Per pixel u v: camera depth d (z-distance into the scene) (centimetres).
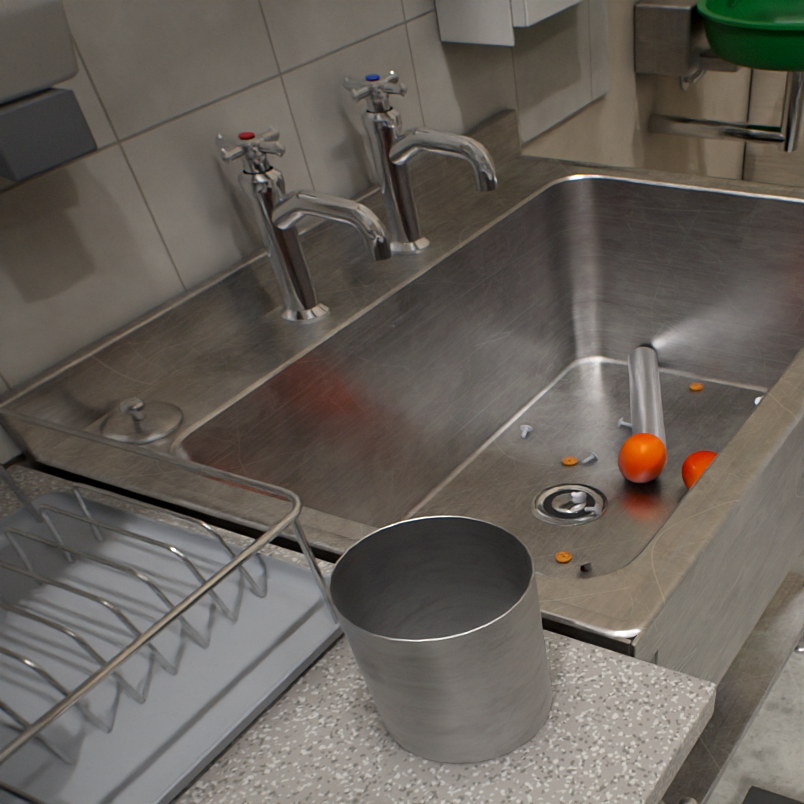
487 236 105.9
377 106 89.5
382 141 91.7
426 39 99.7
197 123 79.8
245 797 51.9
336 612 44.7
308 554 54.9
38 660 59.9
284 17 83.3
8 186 68.4
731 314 120.1
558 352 129.7
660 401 120.9
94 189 74.1
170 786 50.7
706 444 118.3
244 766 53.4
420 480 111.5
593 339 132.3
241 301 89.6
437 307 102.5
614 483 113.7
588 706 55.1
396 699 47.9
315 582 63.0
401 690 46.8
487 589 53.5
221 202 85.0
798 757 153.5
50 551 67.8
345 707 56.1
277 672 58.0
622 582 62.5
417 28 97.9
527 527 108.7
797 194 106.4
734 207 109.4
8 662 60.0
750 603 90.8
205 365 86.6
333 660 58.9
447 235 104.1
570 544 106.1
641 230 116.9
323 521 69.1
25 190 69.5
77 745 54.8
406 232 99.5
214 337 88.4
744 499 69.0
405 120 101.7
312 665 58.7
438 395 108.5
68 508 71.1
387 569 50.8
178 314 83.9
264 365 85.9
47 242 72.5
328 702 56.5
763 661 143.8
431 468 112.6
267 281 91.5
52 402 76.4
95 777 53.0
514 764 52.4
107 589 64.4
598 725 54.0
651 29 136.0
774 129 144.8
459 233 104.3
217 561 65.9
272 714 56.1
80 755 54.2
